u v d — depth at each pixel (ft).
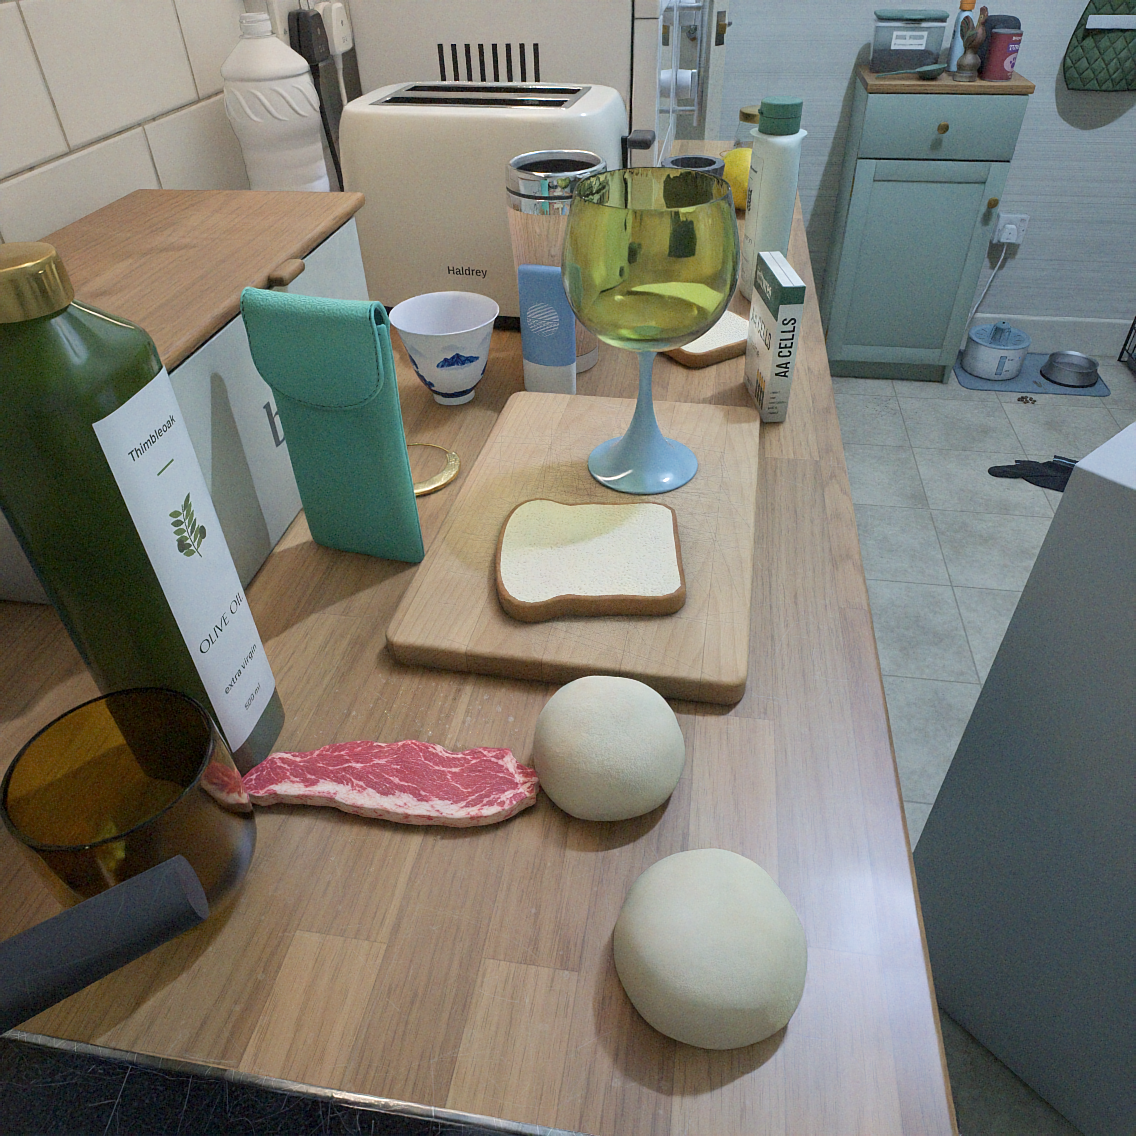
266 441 1.747
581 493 1.868
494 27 3.091
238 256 1.753
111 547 1.019
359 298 2.150
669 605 1.537
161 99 2.424
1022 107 7.022
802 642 1.571
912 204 7.641
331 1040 1.045
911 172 7.467
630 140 2.464
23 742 1.429
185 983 1.104
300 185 2.692
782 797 1.307
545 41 3.093
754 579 1.716
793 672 1.513
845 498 1.932
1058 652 2.633
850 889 1.185
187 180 2.578
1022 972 3.345
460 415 2.280
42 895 1.207
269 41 2.497
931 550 6.572
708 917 1.003
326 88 3.423
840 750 1.375
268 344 1.511
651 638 1.505
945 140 7.267
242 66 2.473
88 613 1.098
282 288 1.758
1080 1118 3.427
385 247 2.617
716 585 1.613
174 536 1.079
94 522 0.994
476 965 1.114
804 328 2.667
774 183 2.572
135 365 0.980
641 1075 1.006
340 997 1.086
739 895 1.023
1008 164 7.303
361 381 1.495
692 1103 0.981
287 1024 1.061
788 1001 0.999
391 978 1.104
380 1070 1.017
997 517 6.888
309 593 1.716
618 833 1.265
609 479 1.888
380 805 1.273
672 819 1.282
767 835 1.256
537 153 2.265
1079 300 8.879
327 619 1.654
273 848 1.259
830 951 1.117
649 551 1.631
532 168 2.274
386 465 1.629
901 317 8.295
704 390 2.358
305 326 1.471
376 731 1.430
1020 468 7.397
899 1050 1.019
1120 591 2.395
